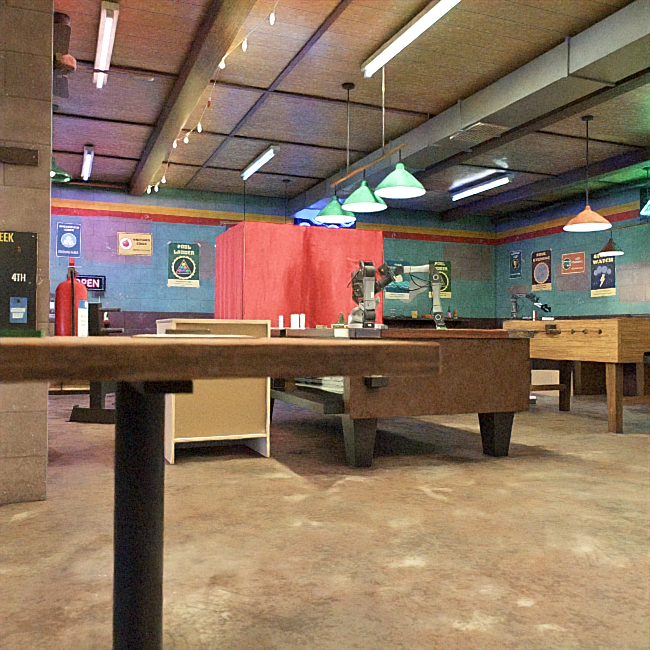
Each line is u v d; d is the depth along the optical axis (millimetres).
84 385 8266
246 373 708
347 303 6174
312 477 3433
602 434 5002
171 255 8775
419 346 790
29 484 2900
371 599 1862
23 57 2910
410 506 2870
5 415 2867
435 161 6310
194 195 8902
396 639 1619
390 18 4027
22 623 1692
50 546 2300
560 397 6504
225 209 9062
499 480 3395
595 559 2208
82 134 6443
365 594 1897
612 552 2281
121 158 7267
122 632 1010
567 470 3659
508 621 1726
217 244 6724
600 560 2199
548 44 4371
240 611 1775
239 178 8229
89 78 5017
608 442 4629
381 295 6315
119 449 1020
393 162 6391
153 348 671
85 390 7907
